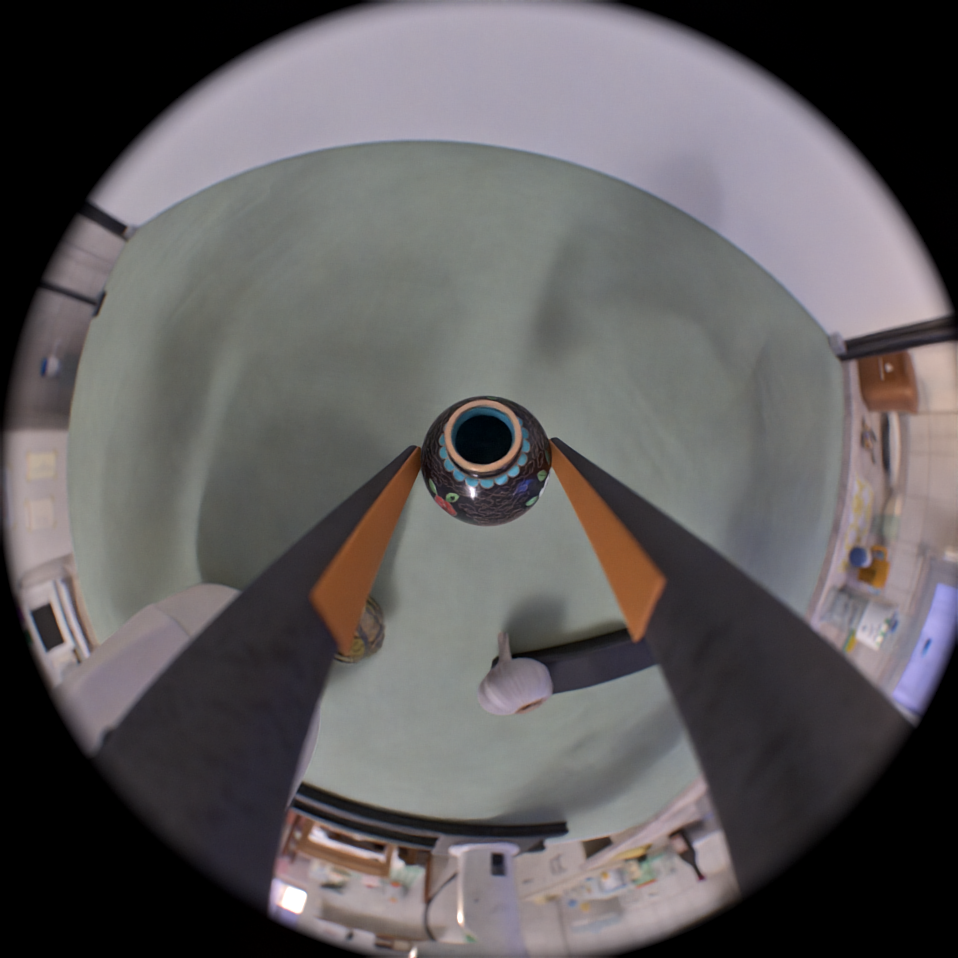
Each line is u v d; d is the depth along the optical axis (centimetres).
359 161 19.2
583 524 6.7
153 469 20.5
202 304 19.5
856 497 30.8
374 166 19.5
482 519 9.1
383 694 23.9
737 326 23.1
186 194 15.0
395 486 7.4
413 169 19.9
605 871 38.8
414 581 23.1
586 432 23.0
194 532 21.5
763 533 25.0
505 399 9.5
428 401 22.2
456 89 11.4
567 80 8.8
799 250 15.4
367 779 25.1
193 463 21.0
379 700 23.9
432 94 12.0
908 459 26.1
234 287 19.8
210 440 21.1
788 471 24.8
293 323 20.9
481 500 8.6
